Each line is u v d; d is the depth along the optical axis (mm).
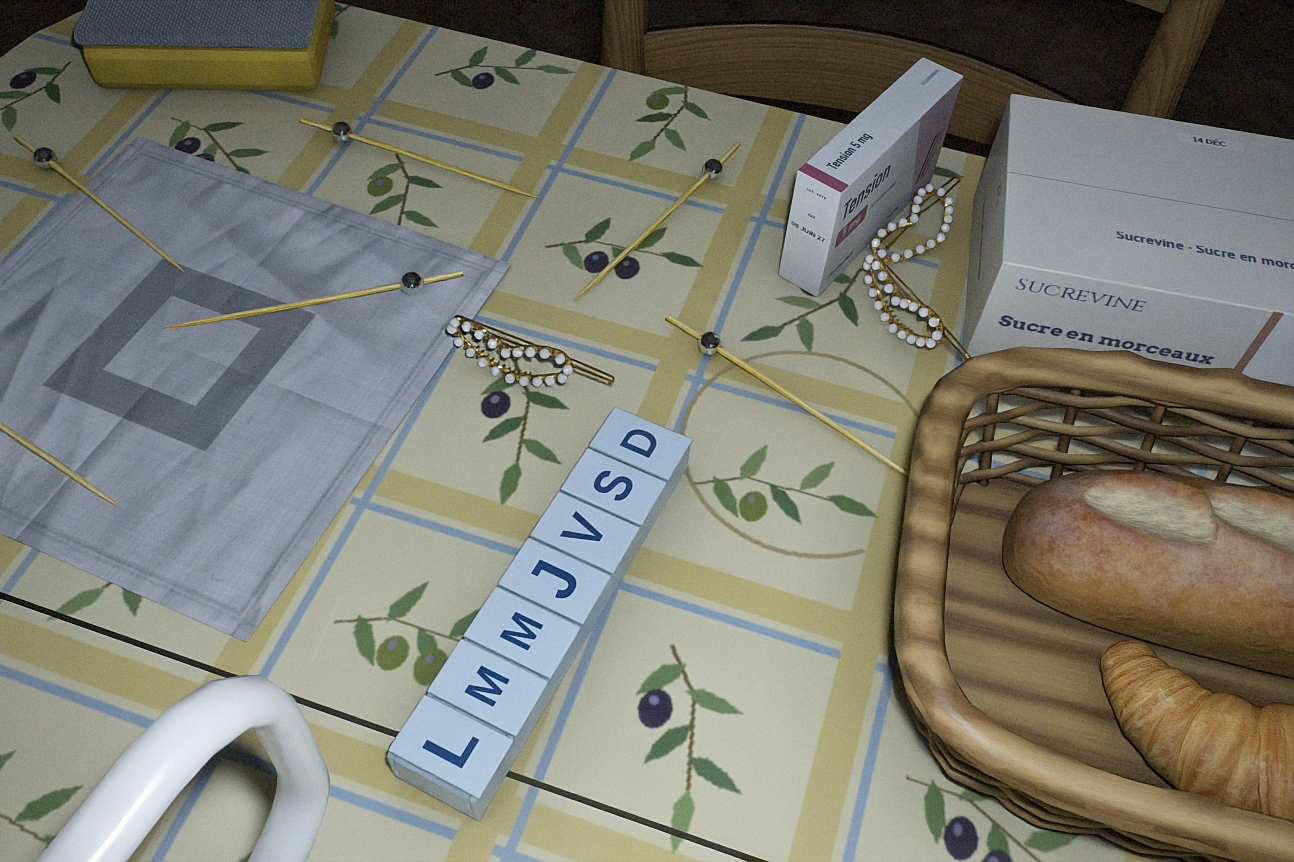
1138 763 369
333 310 479
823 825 359
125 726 371
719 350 468
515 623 375
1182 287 422
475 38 597
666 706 381
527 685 363
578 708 380
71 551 408
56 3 1842
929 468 364
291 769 262
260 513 420
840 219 463
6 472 426
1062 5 1933
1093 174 459
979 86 775
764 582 411
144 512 418
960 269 508
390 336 472
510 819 357
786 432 451
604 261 504
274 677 382
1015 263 427
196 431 440
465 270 495
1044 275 428
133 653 386
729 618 401
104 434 438
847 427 454
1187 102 1788
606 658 391
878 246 508
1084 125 477
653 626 399
